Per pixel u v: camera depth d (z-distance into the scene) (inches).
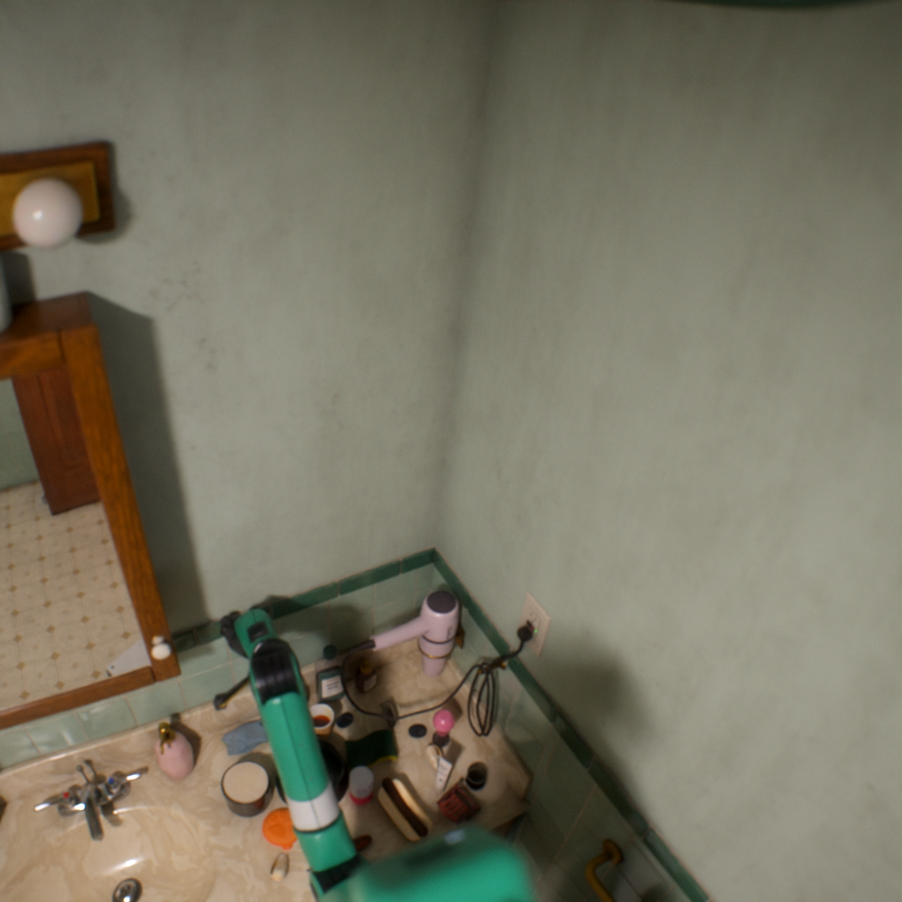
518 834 57.34
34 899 45.76
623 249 31.36
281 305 38.43
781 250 24.19
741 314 26.55
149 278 33.68
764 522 27.90
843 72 19.94
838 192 21.38
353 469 48.65
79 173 27.93
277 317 38.72
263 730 56.62
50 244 25.62
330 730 56.91
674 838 37.88
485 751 57.59
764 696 29.77
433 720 56.18
